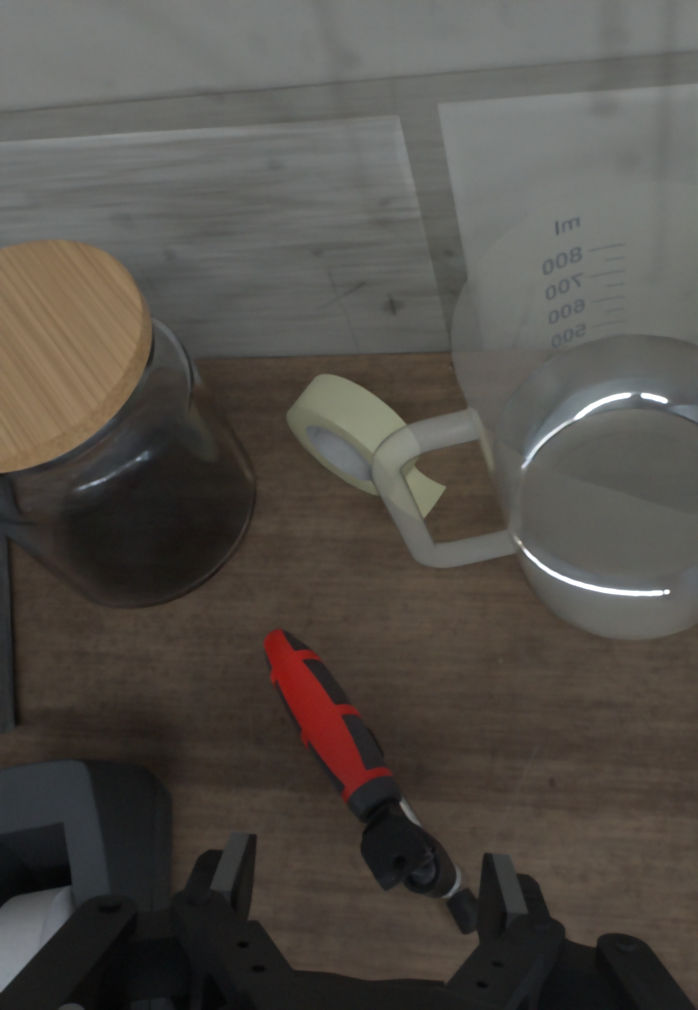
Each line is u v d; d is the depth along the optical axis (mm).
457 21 316
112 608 432
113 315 338
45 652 428
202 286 444
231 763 391
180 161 380
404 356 465
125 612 430
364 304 446
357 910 359
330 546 427
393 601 411
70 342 336
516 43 321
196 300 454
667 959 335
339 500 437
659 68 327
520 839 360
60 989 182
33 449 320
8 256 360
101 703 413
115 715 409
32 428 322
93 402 323
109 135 373
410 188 382
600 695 378
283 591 421
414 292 436
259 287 442
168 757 397
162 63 340
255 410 466
